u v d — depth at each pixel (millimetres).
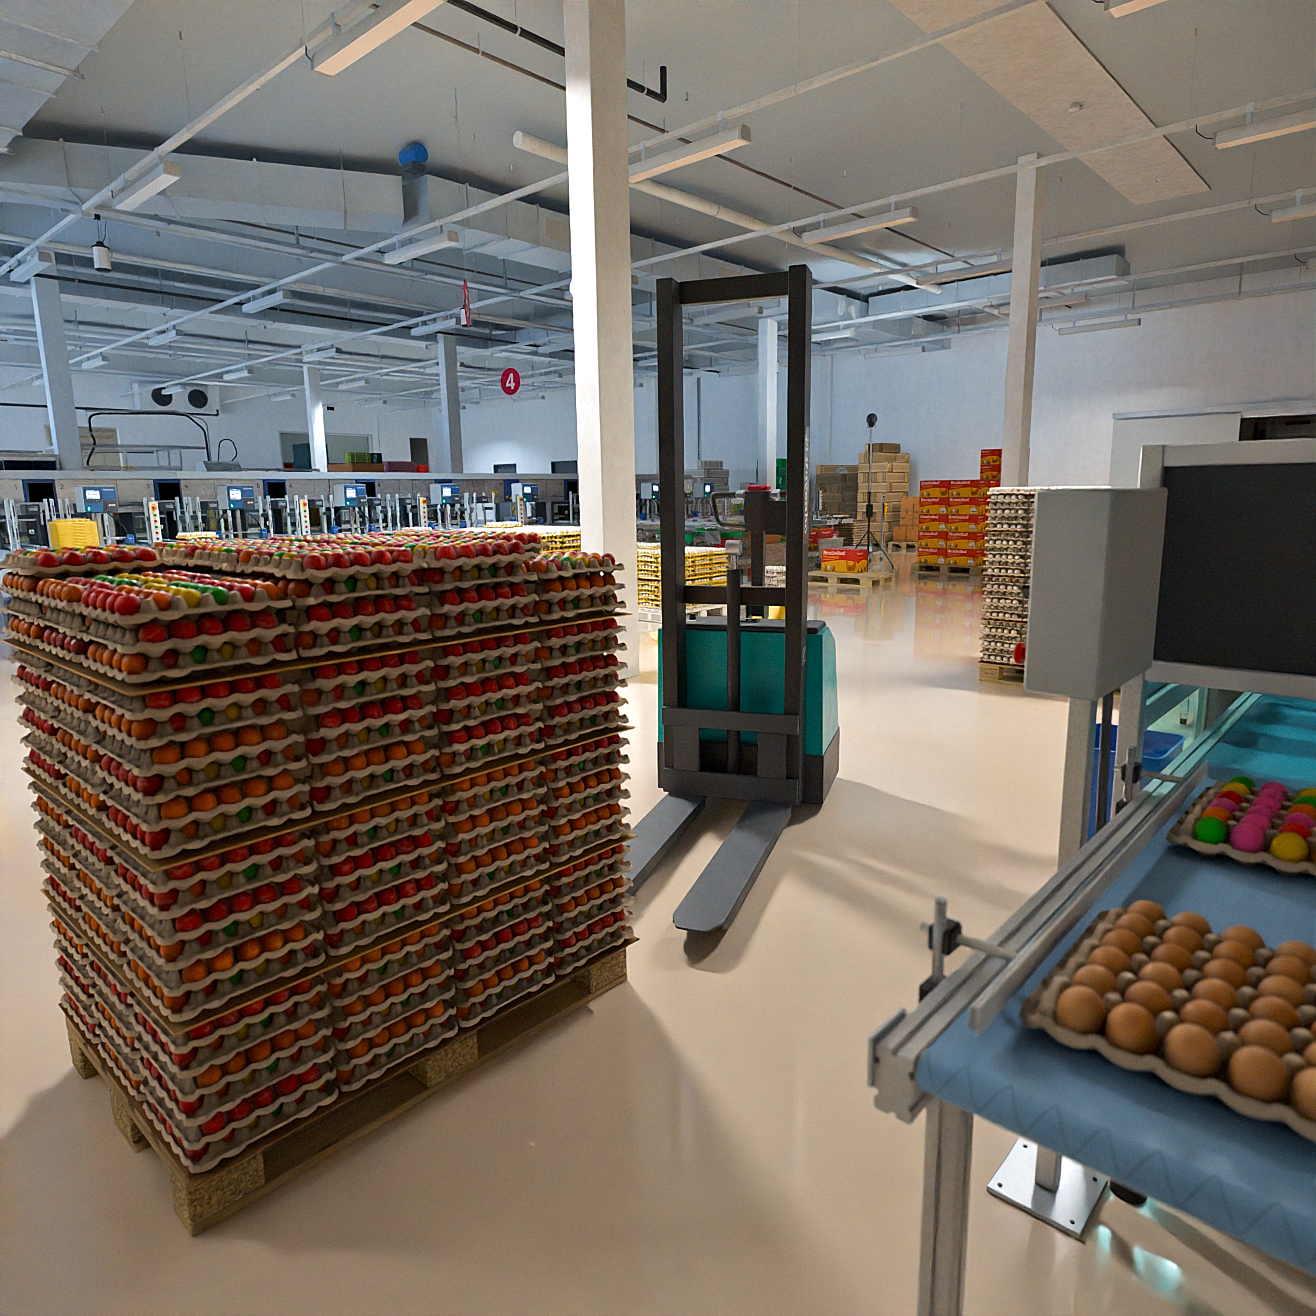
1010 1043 846
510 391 16649
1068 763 1603
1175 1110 752
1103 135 10709
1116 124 10388
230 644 1606
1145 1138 720
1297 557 1520
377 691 1817
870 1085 859
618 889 2413
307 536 2429
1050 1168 1743
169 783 1534
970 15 7936
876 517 21175
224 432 31872
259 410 32702
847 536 17888
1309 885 1167
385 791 1882
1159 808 1337
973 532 13933
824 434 25140
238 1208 1745
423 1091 2057
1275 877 1192
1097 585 1385
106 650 1553
